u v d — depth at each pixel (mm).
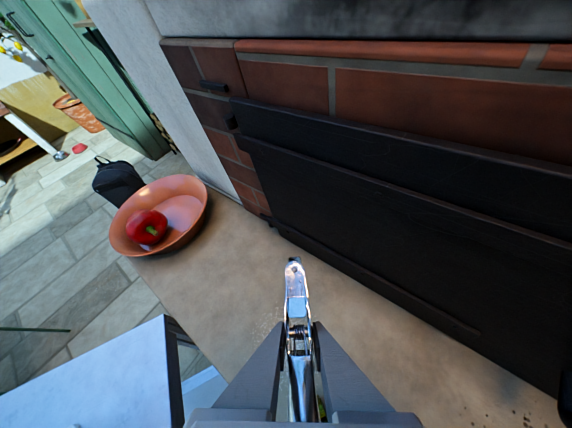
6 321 1532
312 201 298
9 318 1543
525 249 153
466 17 116
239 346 375
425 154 156
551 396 271
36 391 490
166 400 435
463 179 152
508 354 265
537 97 113
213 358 371
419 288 285
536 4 100
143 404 438
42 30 1554
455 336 315
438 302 280
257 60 207
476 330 270
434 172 161
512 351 256
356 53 151
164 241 539
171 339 532
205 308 426
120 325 1361
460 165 146
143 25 297
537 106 115
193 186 604
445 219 177
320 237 364
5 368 1330
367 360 331
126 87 1990
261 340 374
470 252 192
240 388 95
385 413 77
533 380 271
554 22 100
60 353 1324
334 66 166
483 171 140
